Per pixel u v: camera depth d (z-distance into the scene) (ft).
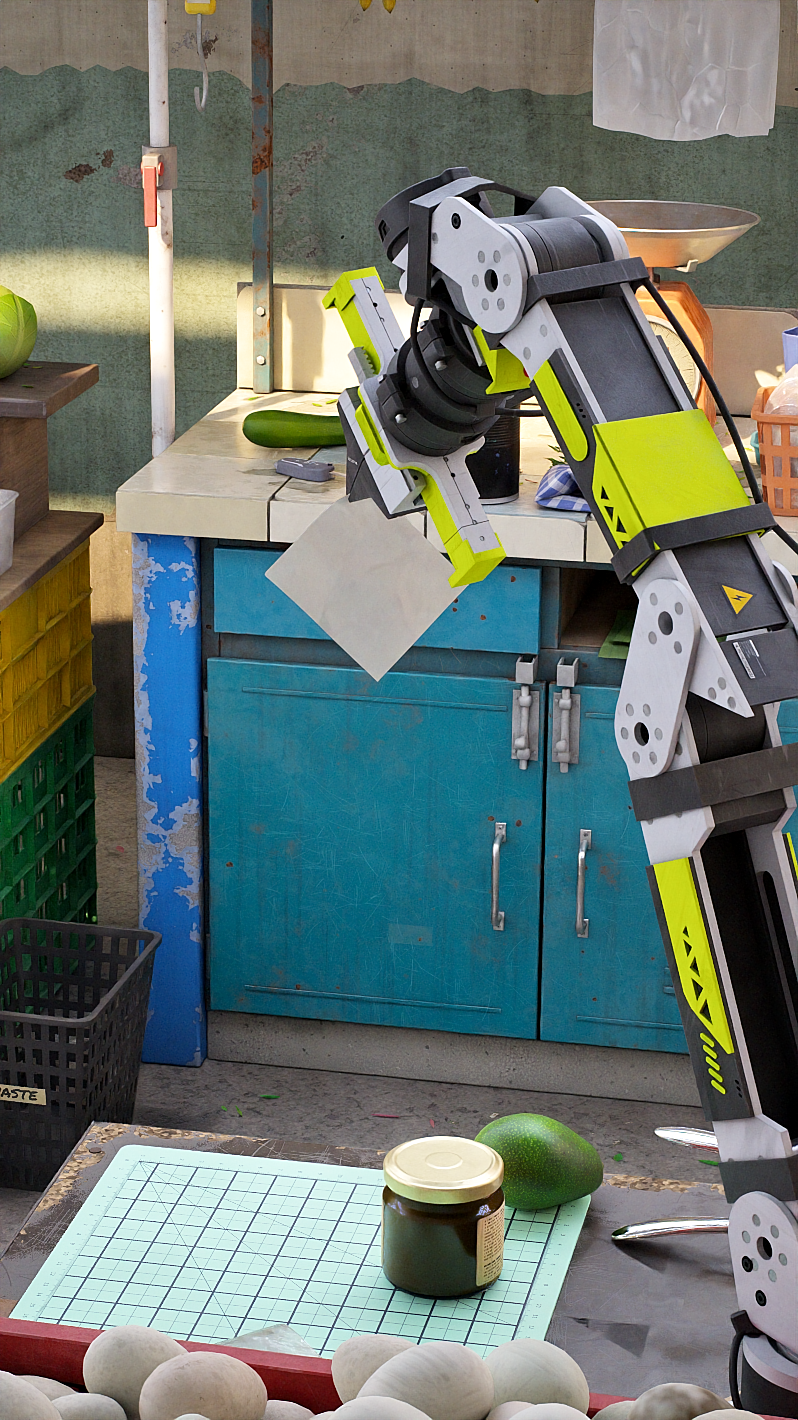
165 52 13.666
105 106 16.854
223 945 13.859
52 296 17.238
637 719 5.237
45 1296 6.019
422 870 13.557
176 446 13.942
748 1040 5.324
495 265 5.348
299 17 16.500
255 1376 4.679
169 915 13.842
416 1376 4.450
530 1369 4.589
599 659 13.168
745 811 5.206
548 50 16.289
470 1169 6.003
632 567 5.164
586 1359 5.831
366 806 13.520
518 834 13.417
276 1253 6.190
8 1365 4.933
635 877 13.368
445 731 13.342
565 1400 4.556
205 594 13.439
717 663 5.057
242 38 16.595
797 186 16.238
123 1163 6.553
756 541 5.220
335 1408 4.821
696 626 5.073
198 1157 6.583
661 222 14.143
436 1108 13.688
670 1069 13.686
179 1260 6.159
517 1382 4.585
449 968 13.671
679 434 5.264
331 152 16.680
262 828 13.650
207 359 17.167
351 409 5.908
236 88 16.680
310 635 13.339
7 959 13.476
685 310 13.735
